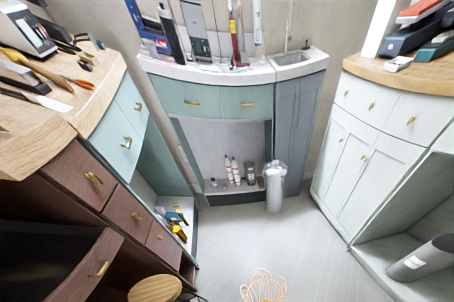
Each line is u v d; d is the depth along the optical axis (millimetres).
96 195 755
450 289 1242
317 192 2154
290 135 1889
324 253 1686
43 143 672
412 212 1424
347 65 1605
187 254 1420
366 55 1552
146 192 1857
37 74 985
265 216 2179
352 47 2010
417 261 1134
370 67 1415
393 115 1231
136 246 863
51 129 718
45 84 908
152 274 1077
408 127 1147
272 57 1808
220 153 2206
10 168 574
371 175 1362
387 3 1438
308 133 1932
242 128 2091
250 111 1693
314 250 1722
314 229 1958
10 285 625
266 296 1359
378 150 1315
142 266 997
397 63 1318
